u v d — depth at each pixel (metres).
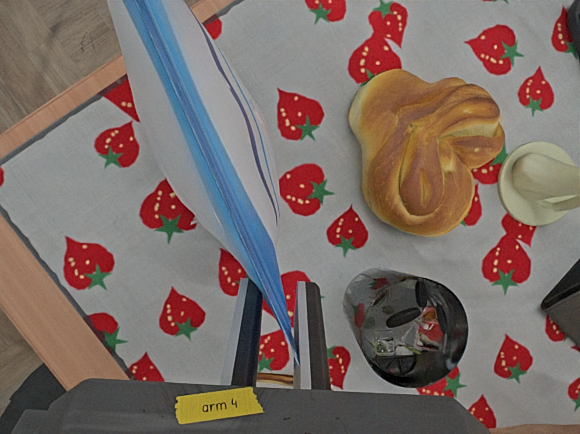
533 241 0.404
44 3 1.082
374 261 0.389
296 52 0.376
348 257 0.386
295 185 0.379
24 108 1.086
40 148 0.356
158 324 0.371
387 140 0.342
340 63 0.380
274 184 0.216
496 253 0.401
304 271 0.383
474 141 0.345
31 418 0.101
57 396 0.954
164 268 0.370
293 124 0.377
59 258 0.361
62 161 0.358
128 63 0.173
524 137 0.400
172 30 0.148
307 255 0.382
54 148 0.357
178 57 0.147
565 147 0.405
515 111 0.398
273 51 0.374
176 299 0.372
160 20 0.146
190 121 0.114
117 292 0.367
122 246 0.366
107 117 0.361
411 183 0.340
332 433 0.089
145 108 0.175
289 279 0.382
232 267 0.376
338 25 0.379
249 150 0.174
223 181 0.136
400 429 0.091
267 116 0.374
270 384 0.383
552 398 0.412
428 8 0.387
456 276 0.397
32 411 0.102
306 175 0.380
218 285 0.375
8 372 1.103
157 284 0.370
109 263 0.365
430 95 0.346
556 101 0.402
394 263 0.391
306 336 0.131
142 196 0.366
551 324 0.409
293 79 0.376
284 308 0.145
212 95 0.158
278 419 0.092
